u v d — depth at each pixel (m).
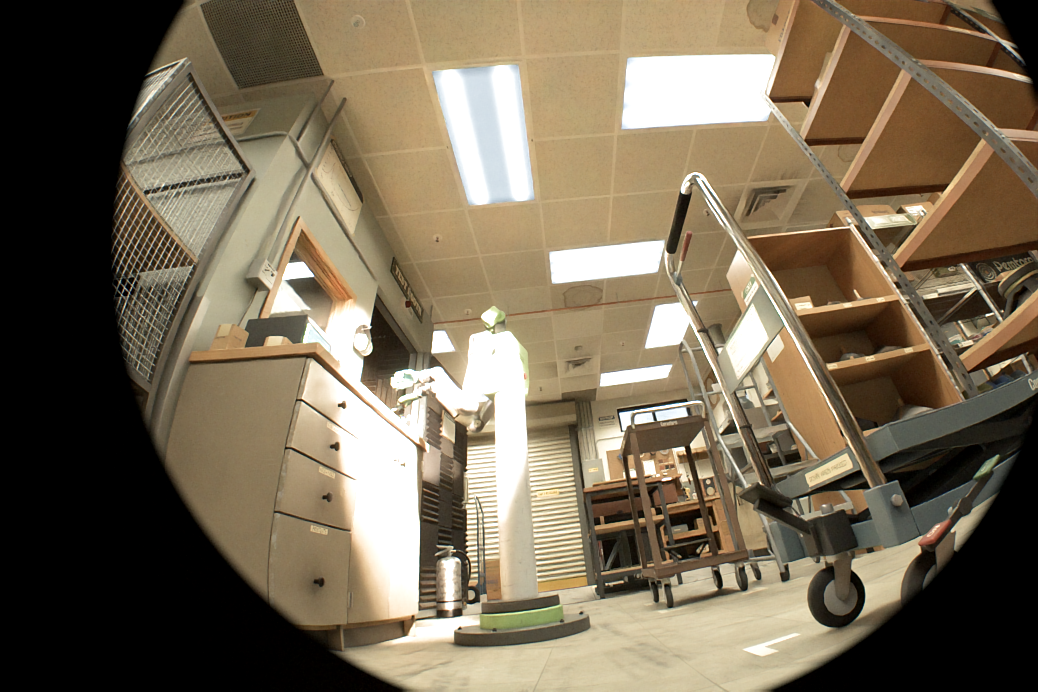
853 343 2.802
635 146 3.111
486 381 2.040
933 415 0.544
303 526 1.008
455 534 3.338
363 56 2.305
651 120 2.946
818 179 3.667
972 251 1.413
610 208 3.583
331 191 2.305
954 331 4.580
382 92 2.497
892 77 1.631
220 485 0.943
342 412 1.346
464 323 4.680
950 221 1.230
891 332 2.606
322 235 2.178
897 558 1.227
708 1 2.349
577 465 6.451
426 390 2.075
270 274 1.606
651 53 2.554
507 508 1.693
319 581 0.976
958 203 1.160
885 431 0.542
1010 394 0.554
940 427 0.532
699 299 4.994
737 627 0.946
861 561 1.510
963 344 2.312
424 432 3.278
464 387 1.810
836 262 3.130
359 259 2.621
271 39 2.123
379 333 3.885
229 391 1.120
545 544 5.738
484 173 3.099
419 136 2.783
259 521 0.899
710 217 3.861
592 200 3.481
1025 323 0.884
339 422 1.316
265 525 0.895
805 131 1.785
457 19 2.240
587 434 6.840
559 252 3.938
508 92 2.630
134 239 1.167
